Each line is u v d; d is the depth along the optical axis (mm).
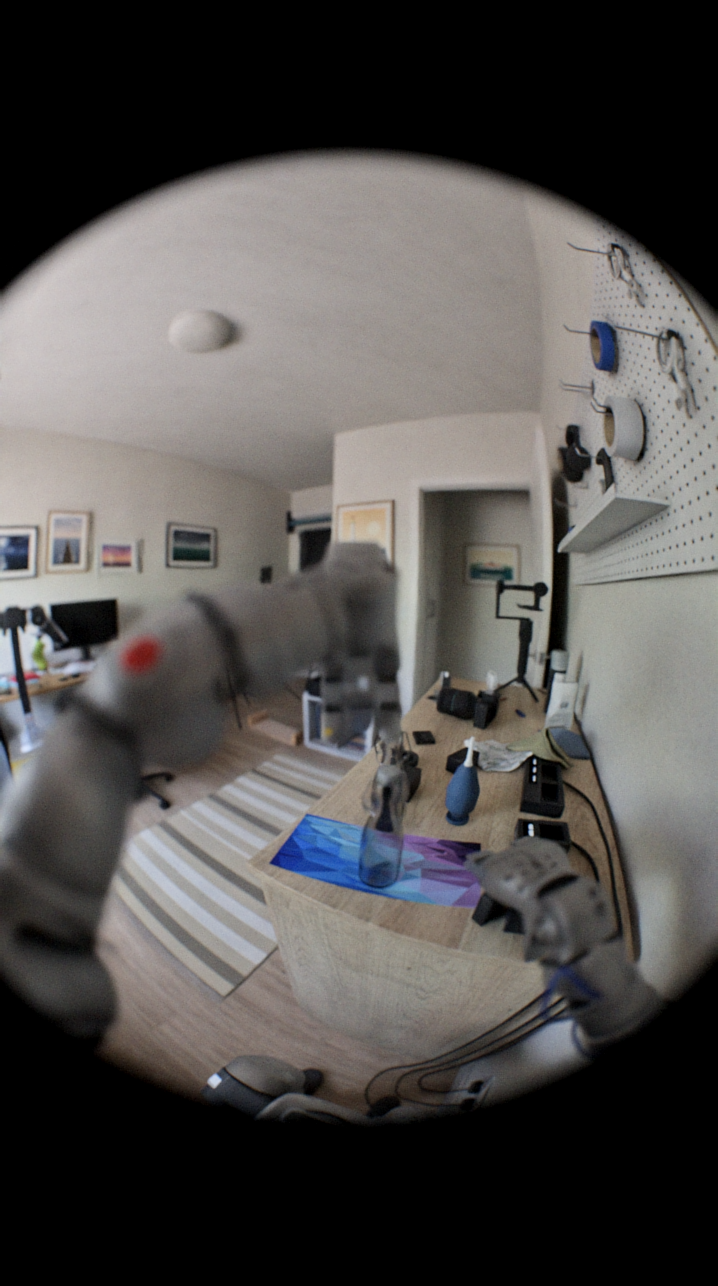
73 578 1955
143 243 341
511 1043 209
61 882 64
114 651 132
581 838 381
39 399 1019
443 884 347
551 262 364
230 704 3356
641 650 450
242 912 952
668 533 300
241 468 3196
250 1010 514
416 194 283
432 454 2131
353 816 511
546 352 965
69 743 101
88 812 89
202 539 3087
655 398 233
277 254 596
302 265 675
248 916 937
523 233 348
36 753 91
